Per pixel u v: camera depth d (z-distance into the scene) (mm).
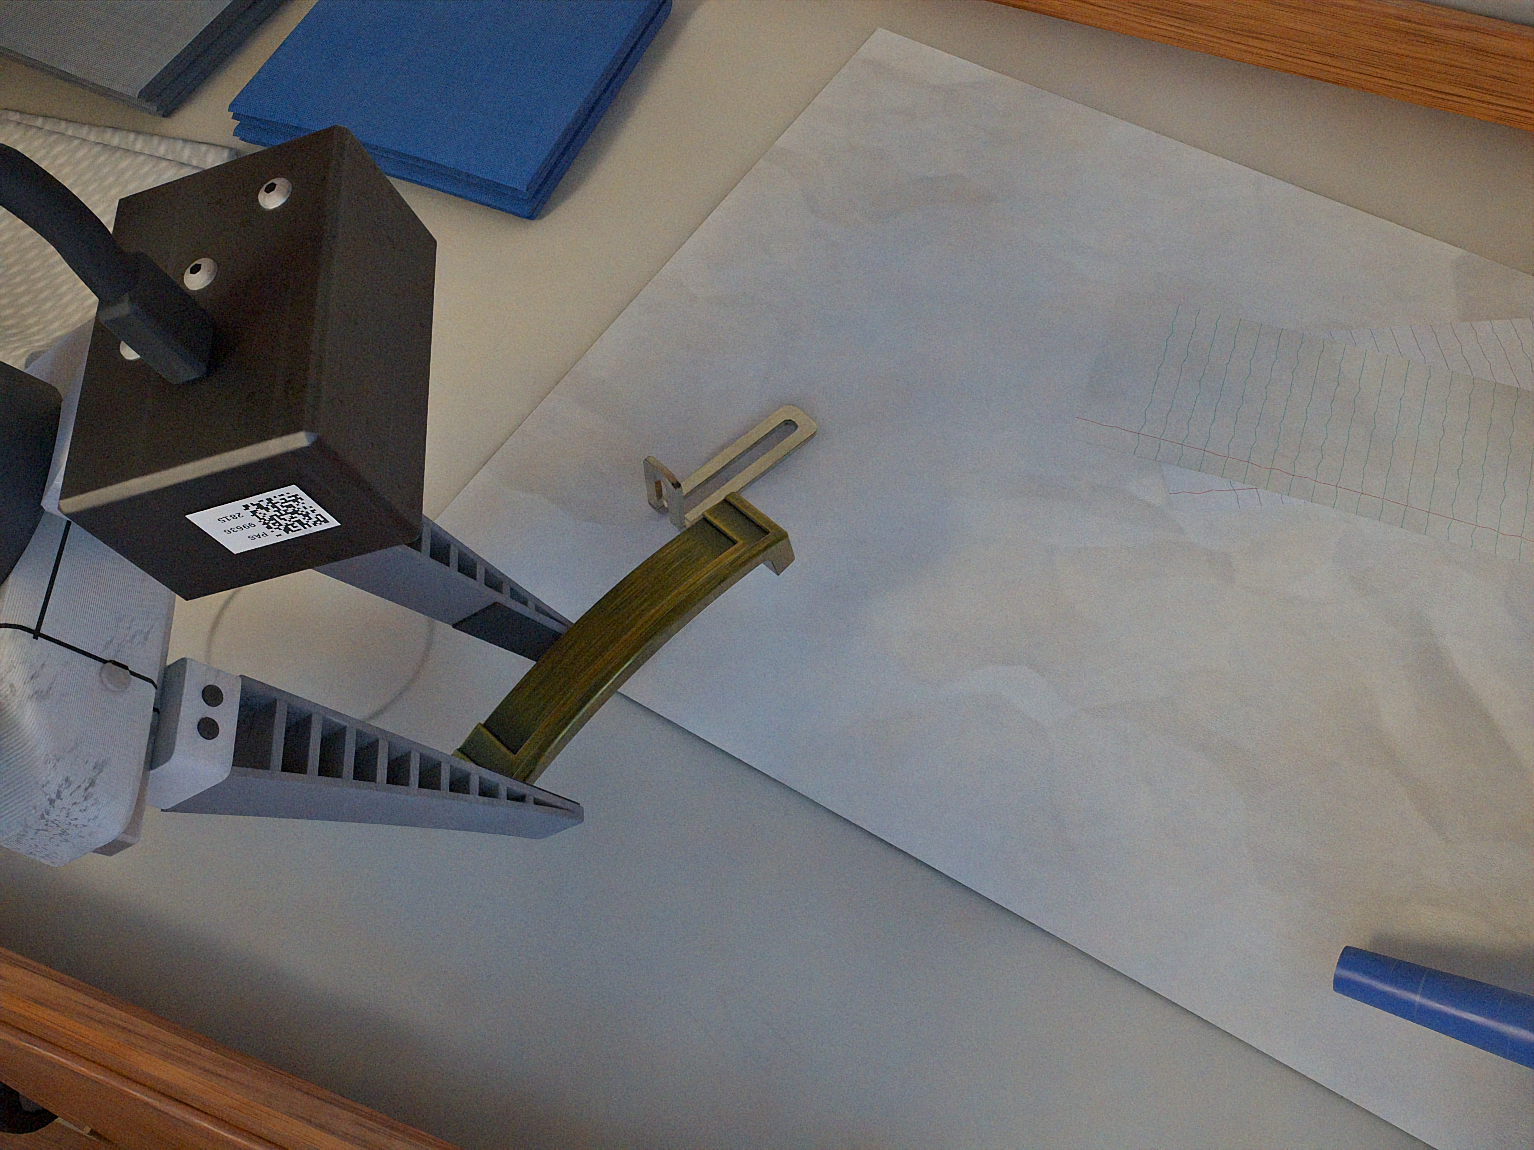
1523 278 519
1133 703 432
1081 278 521
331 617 452
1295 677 436
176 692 288
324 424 223
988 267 524
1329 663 438
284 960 395
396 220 262
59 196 205
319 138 251
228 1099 344
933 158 554
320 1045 383
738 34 596
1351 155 555
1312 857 406
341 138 251
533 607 381
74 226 208
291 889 405
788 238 533
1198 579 454
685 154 559
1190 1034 382
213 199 253
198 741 285
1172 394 491
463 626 379
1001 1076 377
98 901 404
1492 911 397
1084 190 544
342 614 452
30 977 357
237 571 248
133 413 234
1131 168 550
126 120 572
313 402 223
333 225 241
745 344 506
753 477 473
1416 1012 365
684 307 516
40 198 203
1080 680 436
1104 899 400
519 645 389
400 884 406
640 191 549
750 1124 371
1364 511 466
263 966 394
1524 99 552
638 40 582
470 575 370
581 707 371
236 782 292
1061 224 535
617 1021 385
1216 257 526
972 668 438
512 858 410
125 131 562
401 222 264
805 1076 378
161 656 294
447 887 405
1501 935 394
